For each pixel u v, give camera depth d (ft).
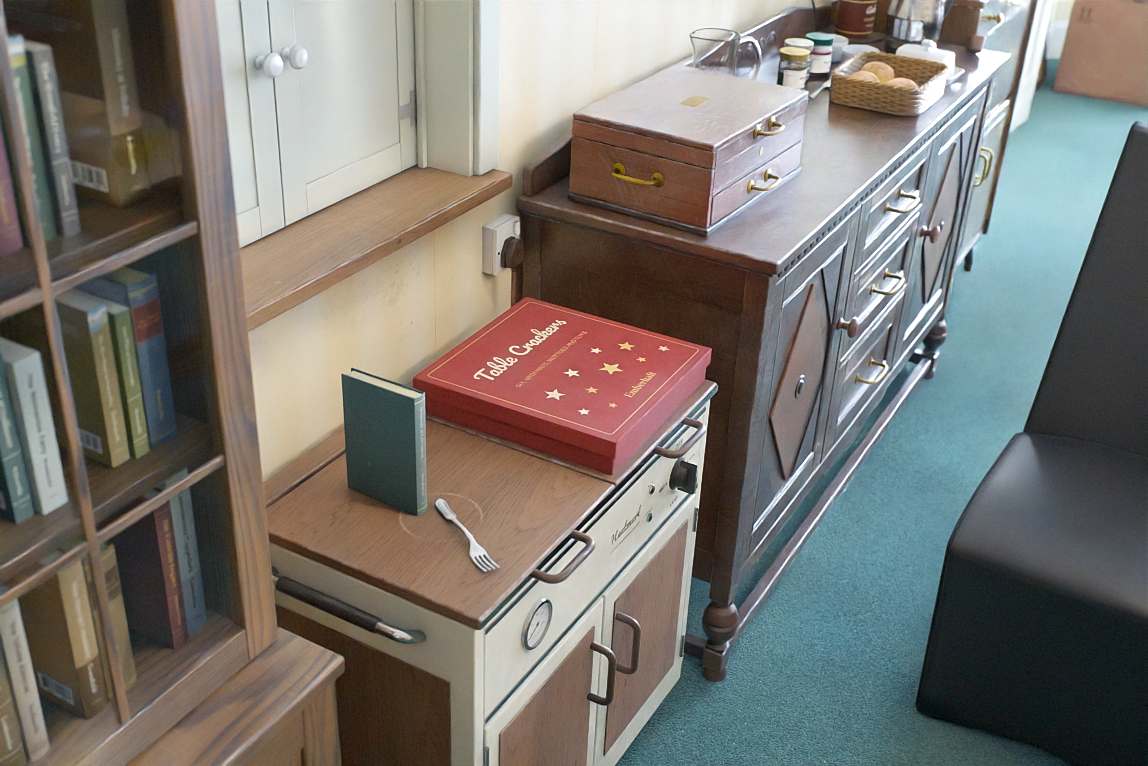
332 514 5.600
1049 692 7.439
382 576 5.240
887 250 9.067
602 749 6.849
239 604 4.687
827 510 9.730
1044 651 7.246
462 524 5.573
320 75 6.211
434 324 7.124
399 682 5.453
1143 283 7.681
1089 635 6.978
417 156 7.097
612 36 8.020
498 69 6.871
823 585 9.188
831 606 8.986
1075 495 7.378
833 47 10.037
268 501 5.670
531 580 5.426
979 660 7.545
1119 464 7.742
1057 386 8.075
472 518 5.615
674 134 6.829
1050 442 7.977
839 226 7.803
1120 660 6.962
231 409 4.313
